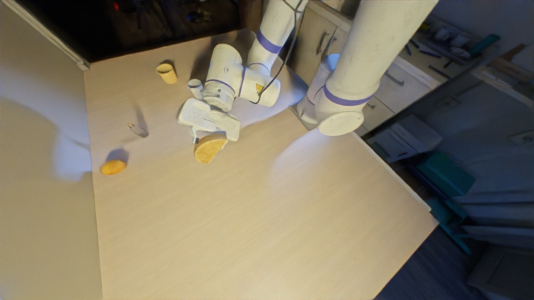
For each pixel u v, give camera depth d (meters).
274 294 0.449
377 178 0.647
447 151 1.178
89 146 0.631
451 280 1.078
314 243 0.518
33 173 0.411
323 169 0.651
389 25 0.248
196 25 2.520
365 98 0.392
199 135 0.692
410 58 0.802
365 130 1.200
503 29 0.769
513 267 1.008
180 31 2.401
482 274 1.060
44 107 0.530
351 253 0.511
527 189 0.929
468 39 0.813
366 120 1.153
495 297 0.952
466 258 1.149
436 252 1.155
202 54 0.984
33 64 0.572
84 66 0.826
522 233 0.989
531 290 0.874
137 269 0.456
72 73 0.750
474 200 1.170
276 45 0.423
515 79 0.708
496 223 1.121
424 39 0.873
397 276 1.069
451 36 0.910
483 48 0.796
